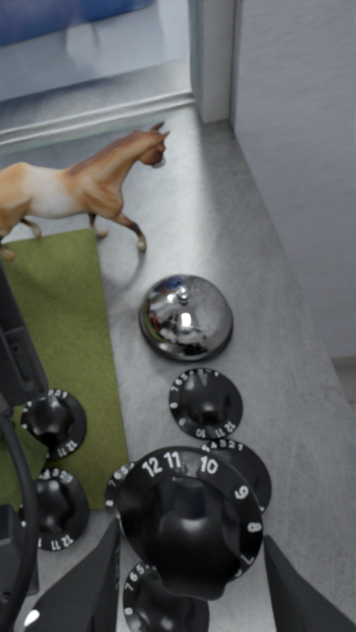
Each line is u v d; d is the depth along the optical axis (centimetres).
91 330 52.2
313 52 54.4
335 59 55.2
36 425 44.8
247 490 22.6
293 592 18.6
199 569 20.3
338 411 42.8
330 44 53.7
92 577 19.6
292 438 42.5
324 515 39.1
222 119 64.1
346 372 125.0
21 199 49.3
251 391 45.4
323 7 50.4
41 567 41.8
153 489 23.2
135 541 23.8
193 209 57.8
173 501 21.6
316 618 17.3
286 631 19.2
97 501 43.2
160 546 20.9
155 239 56.8
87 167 48.0
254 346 47.5
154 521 21.8
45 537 41.9
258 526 22.4
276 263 51.6
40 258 58.8
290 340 47.0
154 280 54.0
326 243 82.9
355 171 69.5
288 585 19.1
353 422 42.1
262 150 65.7
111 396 47.9
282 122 62.1
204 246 54.8
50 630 16.8
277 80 57.2
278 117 61.4
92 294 54.5
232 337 48.5
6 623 23.5
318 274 90.5
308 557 37.9
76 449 45.8
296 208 75.4
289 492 40.4
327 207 75.5
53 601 18.3
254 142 64.6
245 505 22.5
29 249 60.0
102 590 19.1
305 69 56.1
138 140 46.1
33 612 17.8
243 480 22.7
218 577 20.3
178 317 46.2
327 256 86.0
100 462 44.8
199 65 60.0
